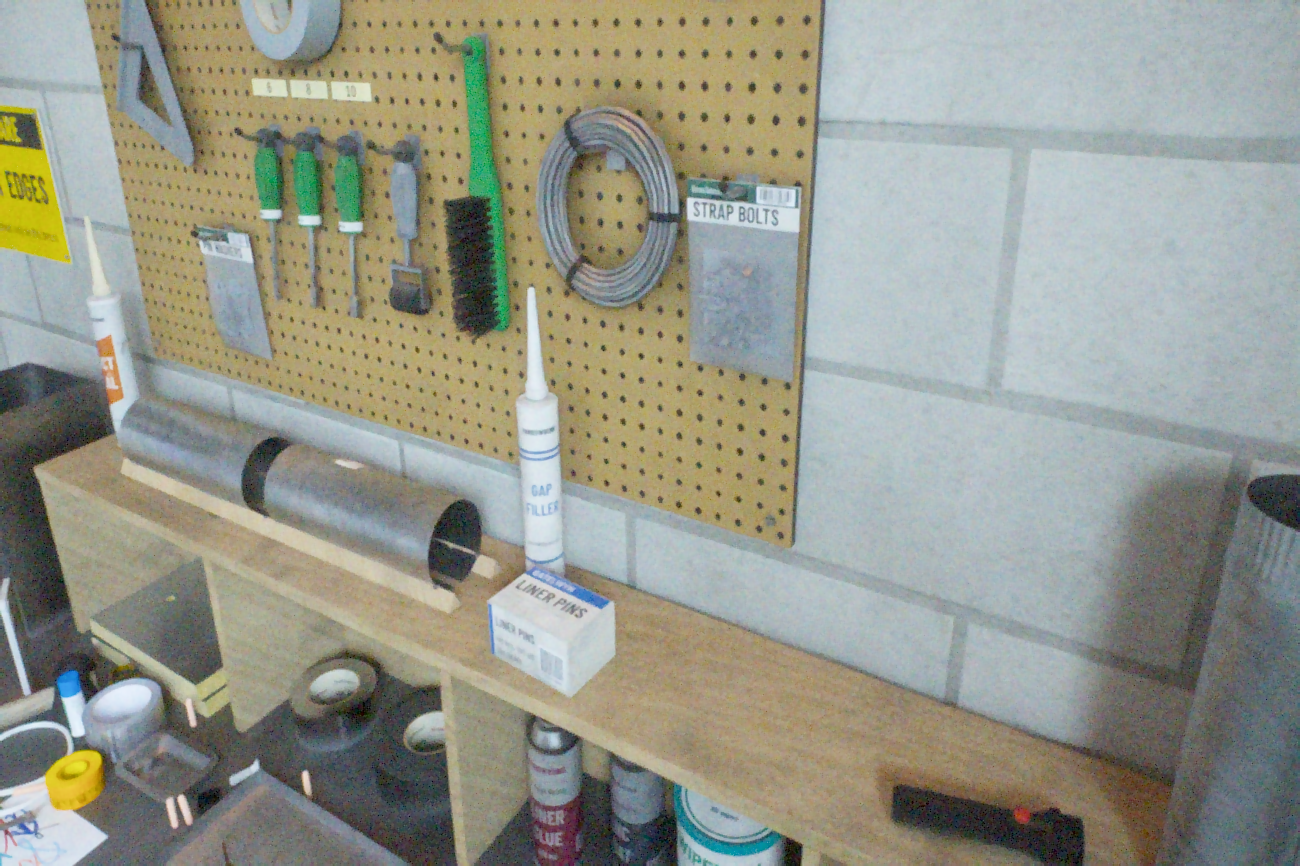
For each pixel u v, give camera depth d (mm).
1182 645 783
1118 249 723
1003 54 728
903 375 851
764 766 830
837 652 980
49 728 1313
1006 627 868
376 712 1308
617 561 1120
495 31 969
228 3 1186
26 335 1822
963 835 742
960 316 806
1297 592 568
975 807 742
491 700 1065
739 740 859
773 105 826
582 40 915
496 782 1103
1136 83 684
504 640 959
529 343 984
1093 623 820
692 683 932
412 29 1030
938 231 795
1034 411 796
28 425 1452
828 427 908
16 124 1590
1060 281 754
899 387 857
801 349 882
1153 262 713
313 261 1194
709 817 917
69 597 1497
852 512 921
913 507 883
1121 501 777
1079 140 717
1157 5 664
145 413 1343
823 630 982
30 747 1280
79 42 1424
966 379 819
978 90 745
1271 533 576
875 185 814
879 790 802
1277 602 578
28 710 1303
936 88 762
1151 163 694
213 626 1435
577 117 914
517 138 994
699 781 821
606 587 1089
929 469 863
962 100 754
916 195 797
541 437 1001
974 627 884
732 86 842
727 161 866
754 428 935
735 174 865
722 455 967
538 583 984
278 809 1170
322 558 1158
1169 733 811
